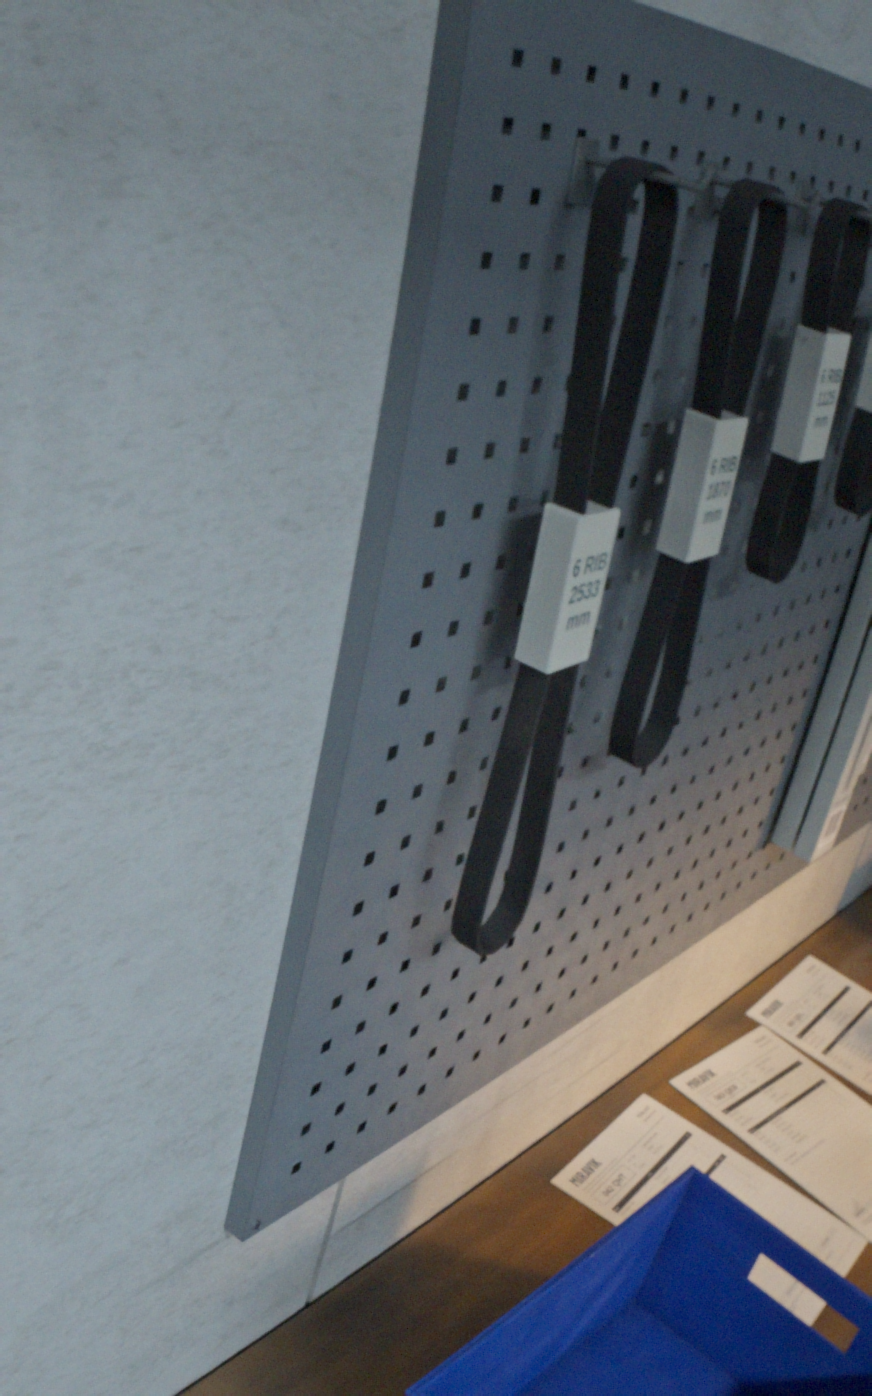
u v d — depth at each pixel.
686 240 0.813
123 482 0.672
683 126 0.747
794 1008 1.738
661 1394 1.270
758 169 0.821
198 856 0.871
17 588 0.668
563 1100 1.525
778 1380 1.242
